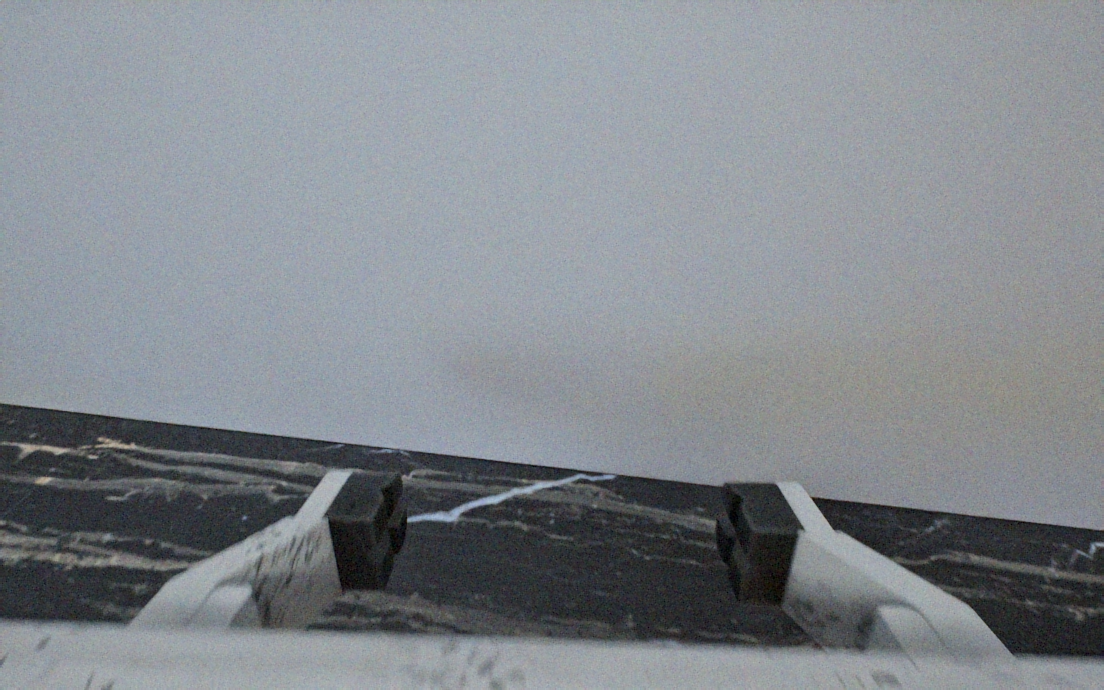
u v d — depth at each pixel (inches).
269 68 4.95
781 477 8.89
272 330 7.54
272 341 7.71
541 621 7.57
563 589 7.91
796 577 3.69
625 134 5.06
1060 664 2.33
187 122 5.42
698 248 5.88
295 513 8.52
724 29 4.37
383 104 5.09
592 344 7.11
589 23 4.43
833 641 3.51
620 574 8.11
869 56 4.40
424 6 4.46
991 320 6.18
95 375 8.76
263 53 4.86
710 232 5.72
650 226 5.74
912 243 5.58
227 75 5.04
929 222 5.39
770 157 5.08
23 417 9.52
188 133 5.50
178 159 5.73
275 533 3.55
